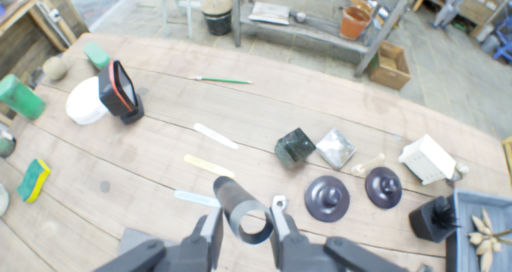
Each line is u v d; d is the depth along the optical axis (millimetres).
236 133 472
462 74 1788
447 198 382
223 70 562
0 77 1114
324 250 78
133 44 623
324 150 433
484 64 1957
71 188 397
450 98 1593
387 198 395
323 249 80
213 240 90
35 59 1406
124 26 1961
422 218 333
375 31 1316
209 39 1808
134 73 558
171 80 544
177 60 581
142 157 440
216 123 483
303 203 403
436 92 1615
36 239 334
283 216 117
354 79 1621
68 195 389
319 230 378
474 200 376
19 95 403
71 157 433
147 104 506
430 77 1706
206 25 1916
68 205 379
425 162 379
